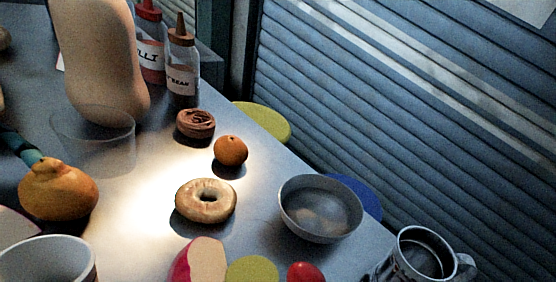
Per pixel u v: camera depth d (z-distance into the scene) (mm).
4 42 535
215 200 485
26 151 366
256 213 498
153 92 617
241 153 533
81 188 359
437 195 1701
